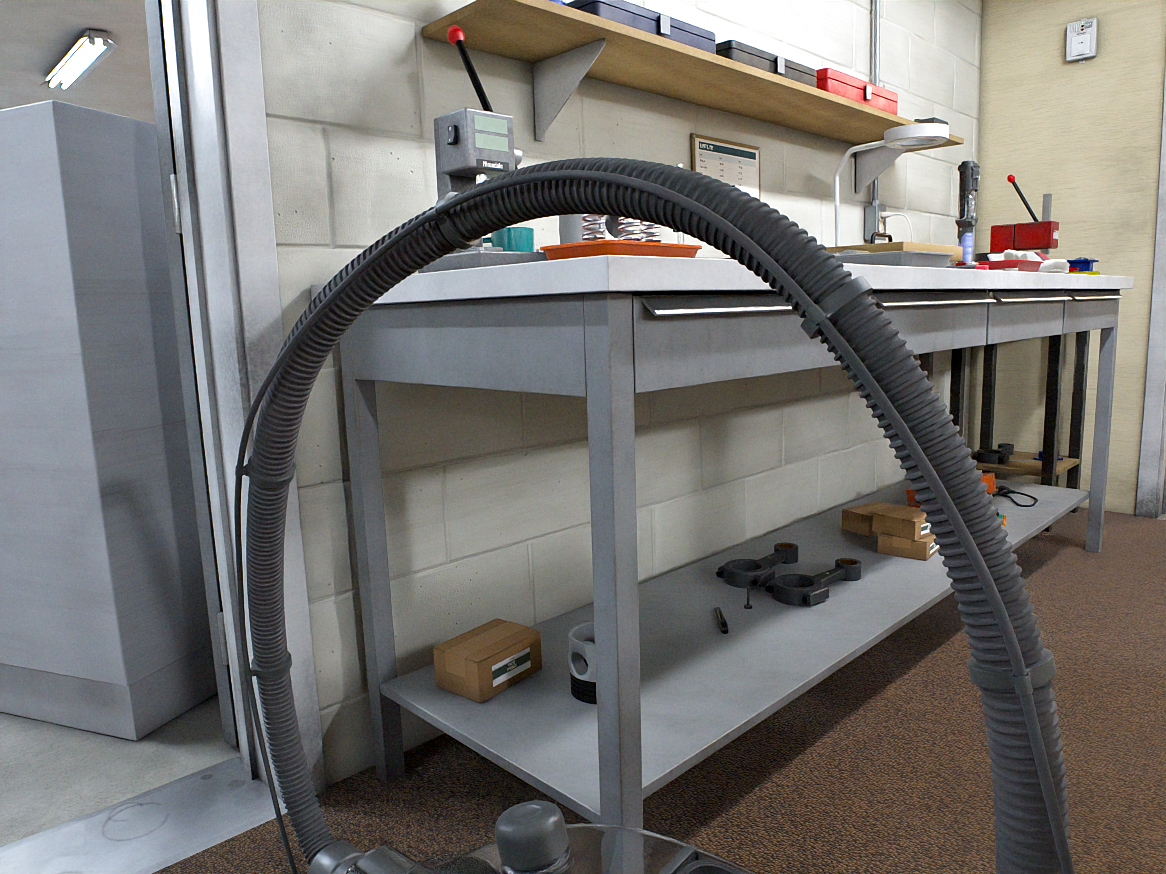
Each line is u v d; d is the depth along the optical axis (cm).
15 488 158.3
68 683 165.7
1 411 156.1
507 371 103.7
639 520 198.9
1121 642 193.0
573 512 182.6
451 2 147.6
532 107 163.6
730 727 123.3
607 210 44.6
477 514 163.4
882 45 263.5
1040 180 312.8
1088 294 220.7
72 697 166.0
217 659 155.1
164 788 144.6
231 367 129.0
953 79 305.2
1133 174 290.2
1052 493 261.8
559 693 136.3
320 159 133.1
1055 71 303.5
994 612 34.0
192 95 126.4
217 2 118.2
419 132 145.7
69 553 156.2
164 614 165.8
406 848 127.2
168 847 127.8
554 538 179.2
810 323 37.5
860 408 274.9
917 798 135.5
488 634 143.4
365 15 136.3
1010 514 238.3
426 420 152.8
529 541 174.5
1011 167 319.7
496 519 167.1
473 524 163.0
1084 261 246.3
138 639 159.7
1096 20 288.9
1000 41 315.8
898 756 148.5
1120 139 291.5
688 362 100.2
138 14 470.4
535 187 46.8
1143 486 300.6
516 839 68.1
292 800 77.4
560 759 116.0
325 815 136.2
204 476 147.7
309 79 130.5
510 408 167.0
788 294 38.1
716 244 40.4
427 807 137.9
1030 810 35.0
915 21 278.7
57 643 161.8
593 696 132.3
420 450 152.5
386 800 140.2
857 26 251.1
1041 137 310.3
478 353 107.6
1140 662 181.9
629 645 97.3
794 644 152.7
